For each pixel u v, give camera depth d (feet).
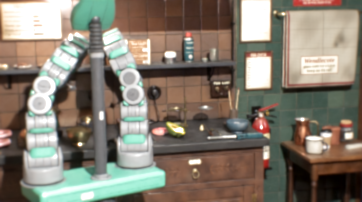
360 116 12.673
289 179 12.257
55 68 8.542
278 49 12.049
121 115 9.036
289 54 11.795
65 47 8.789
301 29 11.765
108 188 8.481
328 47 11.947
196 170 10.195
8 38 10.807
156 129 10.672
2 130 10.717
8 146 9.964
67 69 8.611
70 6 10.979
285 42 11.887
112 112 11.470
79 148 9.784
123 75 9.059
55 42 11.024
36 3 10.813
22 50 10.924
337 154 11.251
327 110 12.505
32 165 8.290
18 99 11.050
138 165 9.001
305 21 11.753
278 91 12.197
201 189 10.289
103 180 8.488
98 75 8.292
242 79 11.987
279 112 12.276
